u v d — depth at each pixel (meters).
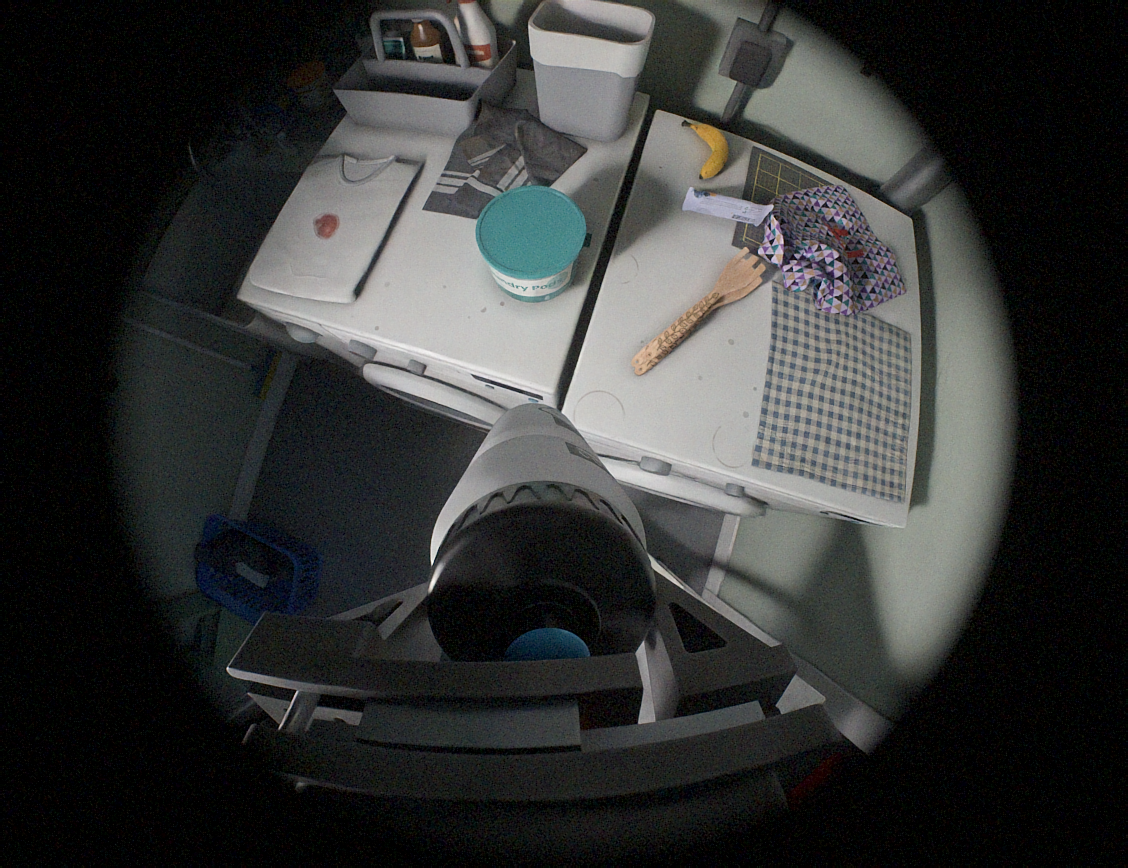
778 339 0.567
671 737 0.050
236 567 1.274
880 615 0.593
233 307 1.024
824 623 0.742
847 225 0.604
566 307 0.568
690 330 0.558
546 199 0.487
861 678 0.568
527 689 0.055
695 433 0.541
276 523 1.442
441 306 0.568
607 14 0.470
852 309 0.560
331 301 0.558
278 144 0.719
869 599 0.639
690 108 0.765
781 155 0.646
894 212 0.631
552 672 0.058
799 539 0.964
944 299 0.625
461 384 0.760
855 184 0.766
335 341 0.729
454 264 0.581
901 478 0.527
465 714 0.052
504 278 0.496
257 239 1.067
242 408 1.311
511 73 0.614
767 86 0.633
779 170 0.633
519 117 0.634
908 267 0.606
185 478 1.076
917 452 0.636
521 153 0.604
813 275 0.535
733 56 0.567
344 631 0.065
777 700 0.077
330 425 1.524
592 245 0.589
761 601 1.033
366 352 0.619
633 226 0.602
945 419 0.578
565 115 0.587
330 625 0.066
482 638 0.084
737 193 0.622
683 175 0.626
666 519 1.470
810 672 0.699
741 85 0.602
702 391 0.552
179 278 0.830
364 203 0.594
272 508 1.453
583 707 0.056
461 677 0.057
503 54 0.602
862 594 0.664
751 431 0.542
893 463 0.532
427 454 1.507
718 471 0.534
